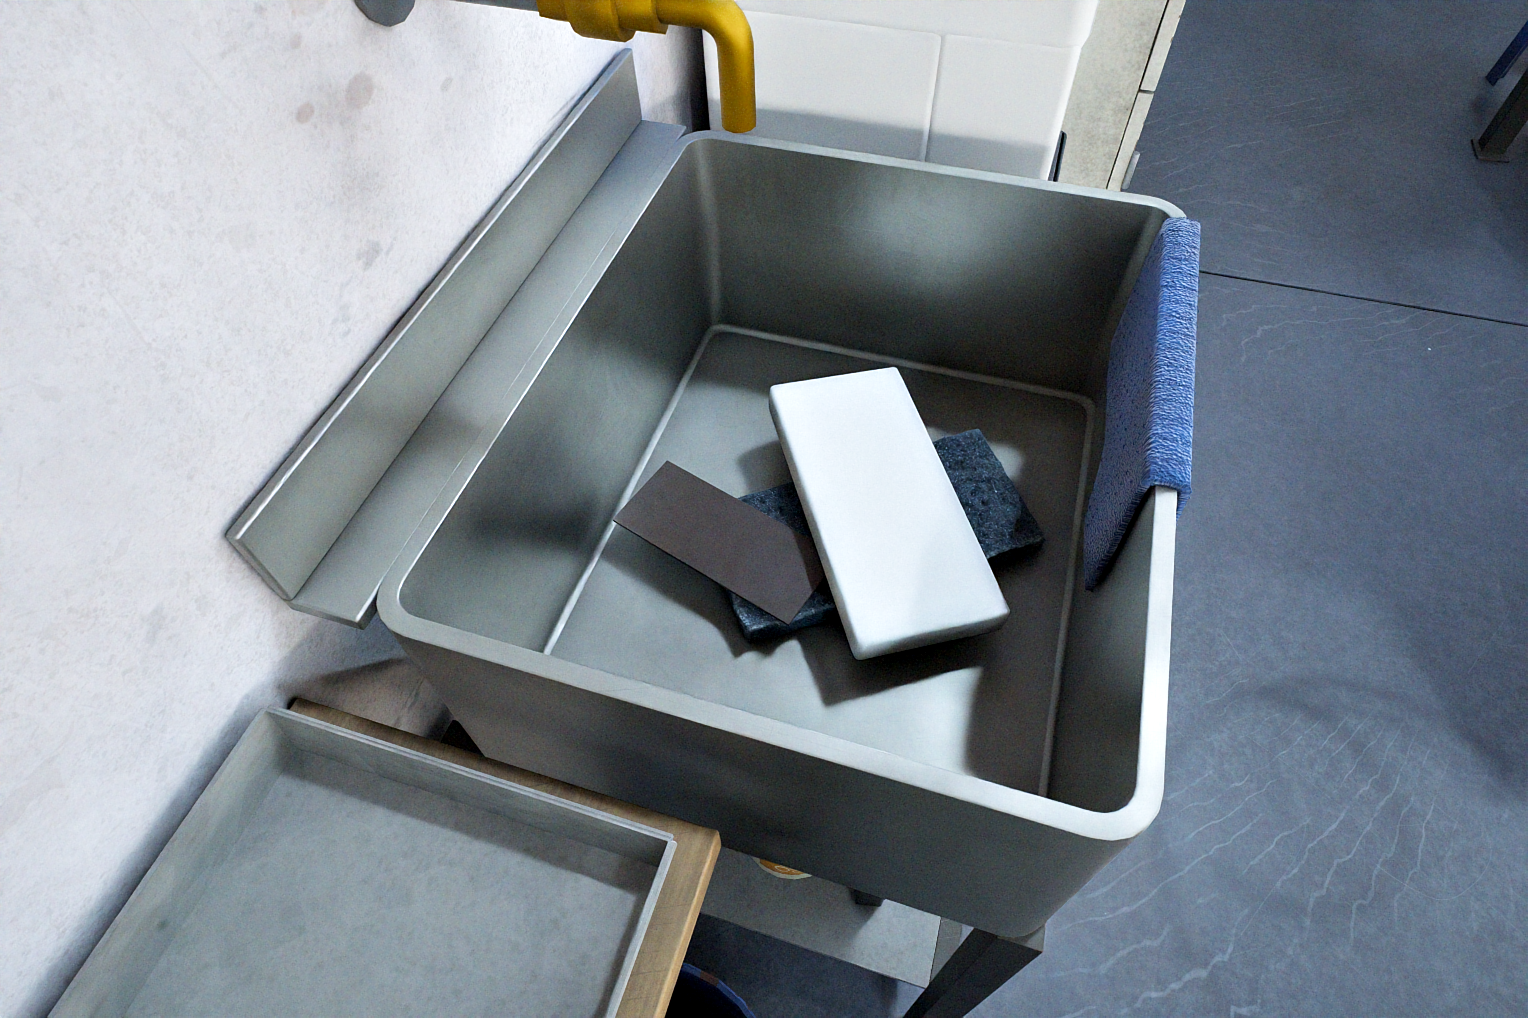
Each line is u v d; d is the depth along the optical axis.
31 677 0.353
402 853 0.449
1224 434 1.624
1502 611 1.391
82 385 0.345
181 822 0.447
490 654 0.450
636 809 0.461
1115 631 0.519
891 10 0.713
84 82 0.320
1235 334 1.781
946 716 0.643
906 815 0.439
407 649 0.477
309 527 0.471
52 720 0.366
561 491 0.648
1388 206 2.021
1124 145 1.117
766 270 0.825
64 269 0.328
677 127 0.743
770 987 1.101
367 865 0.446
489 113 0.560
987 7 0.690
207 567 0.426
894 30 0.726
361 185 0.466
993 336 0.805
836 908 0.968
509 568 0.596
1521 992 1.078
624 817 0.458
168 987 0.415
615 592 0.713
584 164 0.671
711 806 0.531
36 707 0.358
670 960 0.417
